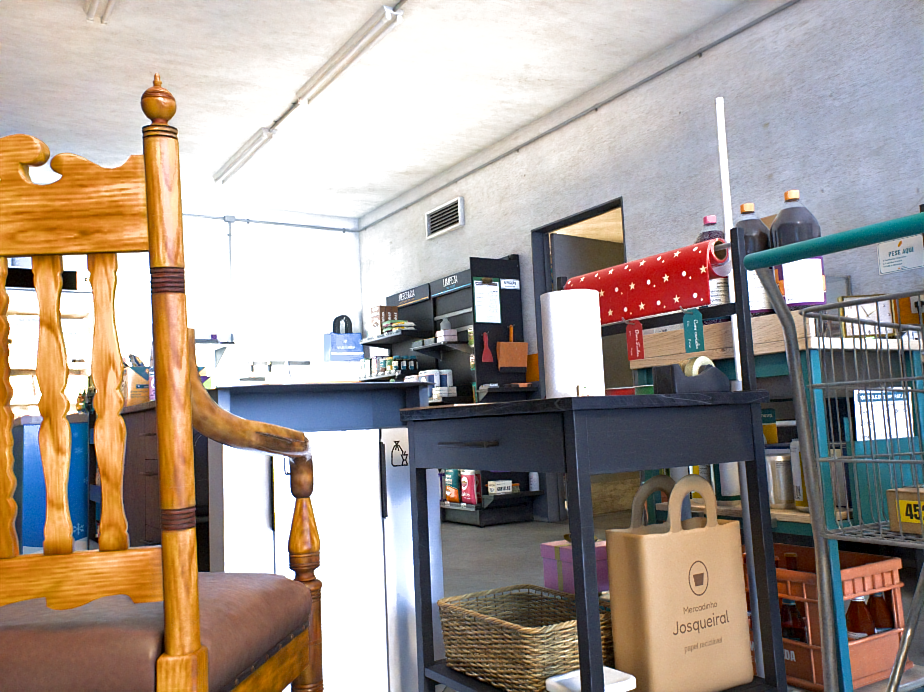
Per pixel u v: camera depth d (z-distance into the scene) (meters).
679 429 1.491
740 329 1.629
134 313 7.179
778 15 4.237
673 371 1.514
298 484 1.341
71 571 0.902
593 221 9.066
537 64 5.019
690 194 4.703
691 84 4.711
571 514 1.360
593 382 1.685
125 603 1.026
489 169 6.430
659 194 4.905
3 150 0.904
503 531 5.398
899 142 3.699
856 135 3.869
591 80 5.296
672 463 1.472
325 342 8.063
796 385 1.411
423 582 1.788
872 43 3.815
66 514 0.908
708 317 1.704
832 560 1.683
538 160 5.902
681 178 4.762
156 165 0.904
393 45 4.680
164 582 0.904
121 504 0.912
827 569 1.388
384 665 1.926
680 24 4.611
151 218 0.905
